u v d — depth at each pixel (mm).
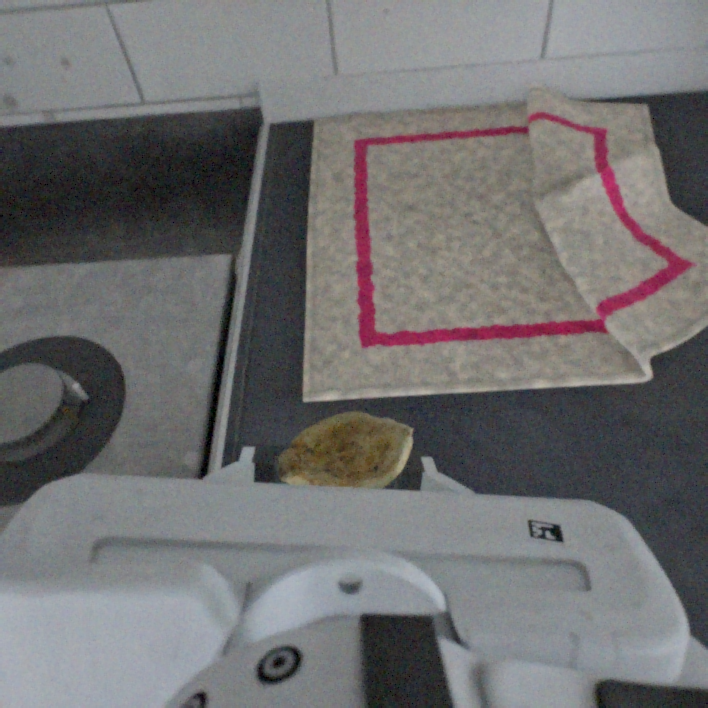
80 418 481
